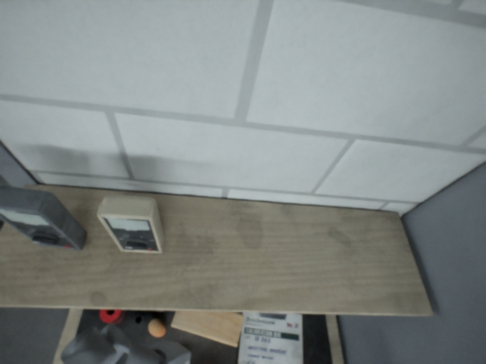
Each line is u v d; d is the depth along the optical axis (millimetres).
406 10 287
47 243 455
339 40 313
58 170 539
